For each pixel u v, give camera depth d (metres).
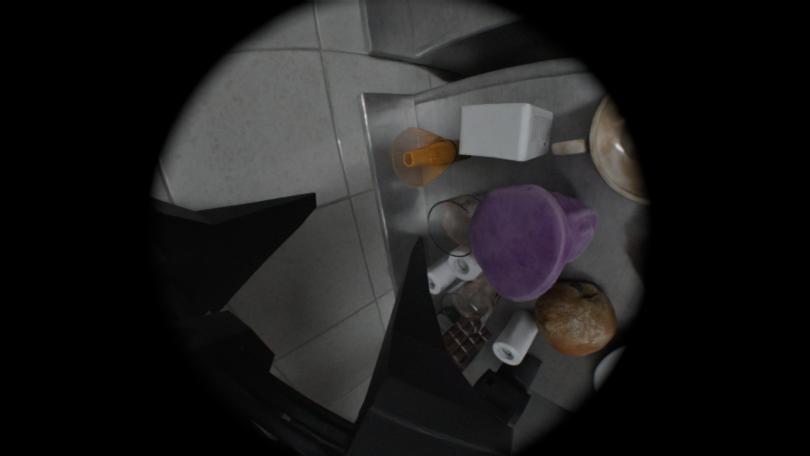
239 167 0.188
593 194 0.168
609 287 0.179
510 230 0.140
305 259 0.264
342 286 0.315
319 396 0.334
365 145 0.281
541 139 0.156
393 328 0.053
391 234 0.332
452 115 0.258
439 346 0.051
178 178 0.150
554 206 0.110
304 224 0.253
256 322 0.235
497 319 0.334
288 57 0.183
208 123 0.155
